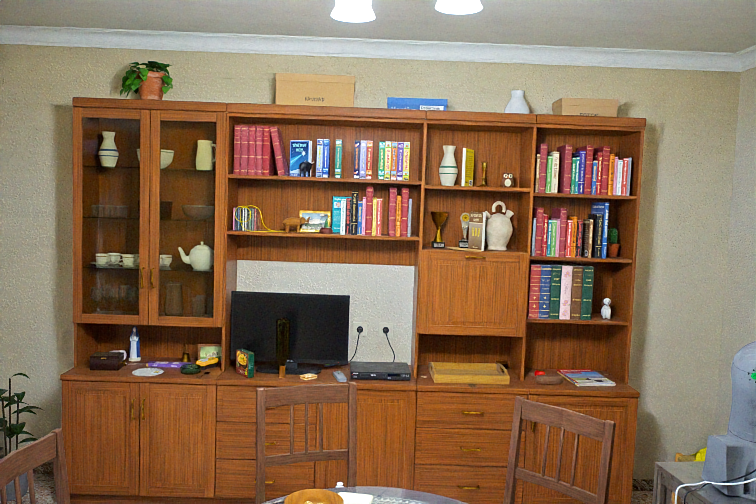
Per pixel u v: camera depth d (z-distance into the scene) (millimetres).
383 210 3913
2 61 3831
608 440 2369
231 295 3724
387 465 3581
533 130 3601
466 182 3689
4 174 3880
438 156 3893
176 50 3838
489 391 3542
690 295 3984
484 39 3686
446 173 3723
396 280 3956
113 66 3841
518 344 3782
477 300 3650
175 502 3632
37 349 3961
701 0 2875
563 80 3878
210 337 3958
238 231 3627
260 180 3891
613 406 3576
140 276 3615
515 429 2632
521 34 3551
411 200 3657
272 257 3926
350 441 2748
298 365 3826
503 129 3756
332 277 3950
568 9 3073
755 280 3674
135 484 3570
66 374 3517
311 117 3577
